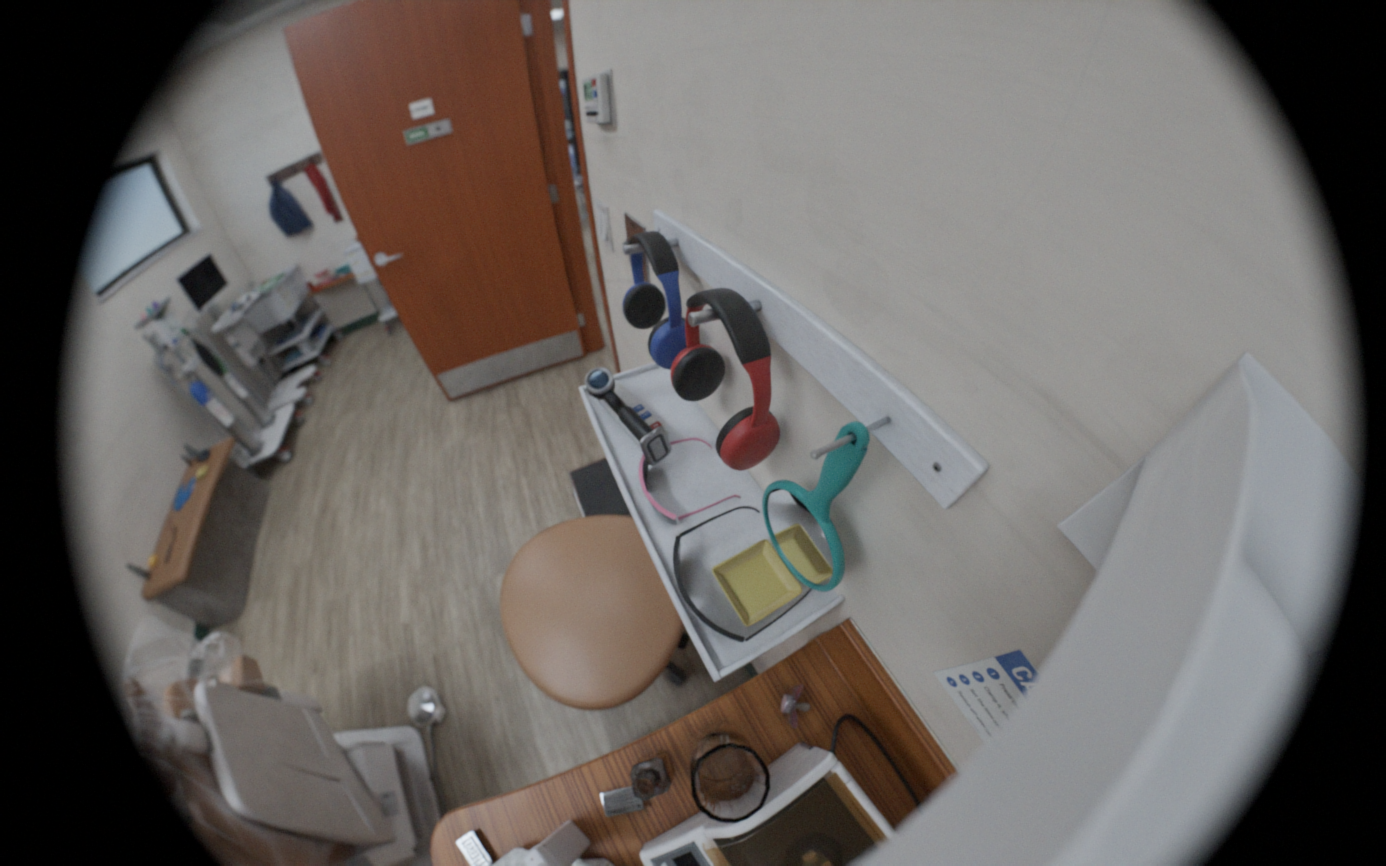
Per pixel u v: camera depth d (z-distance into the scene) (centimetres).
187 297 100.9
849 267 24.3
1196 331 7.7
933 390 21.8
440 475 169.3
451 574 135.5
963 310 17.8
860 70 15.9
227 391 147.6
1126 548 6.9
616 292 94.5
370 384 218.0
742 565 45.1
